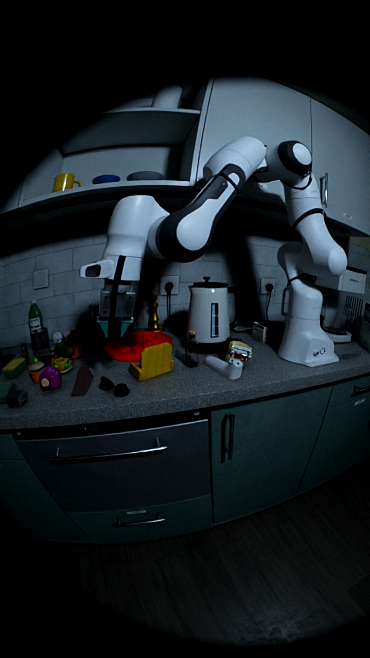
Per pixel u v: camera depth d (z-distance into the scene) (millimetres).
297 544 891
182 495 693
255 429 701
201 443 628
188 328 753
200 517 801
